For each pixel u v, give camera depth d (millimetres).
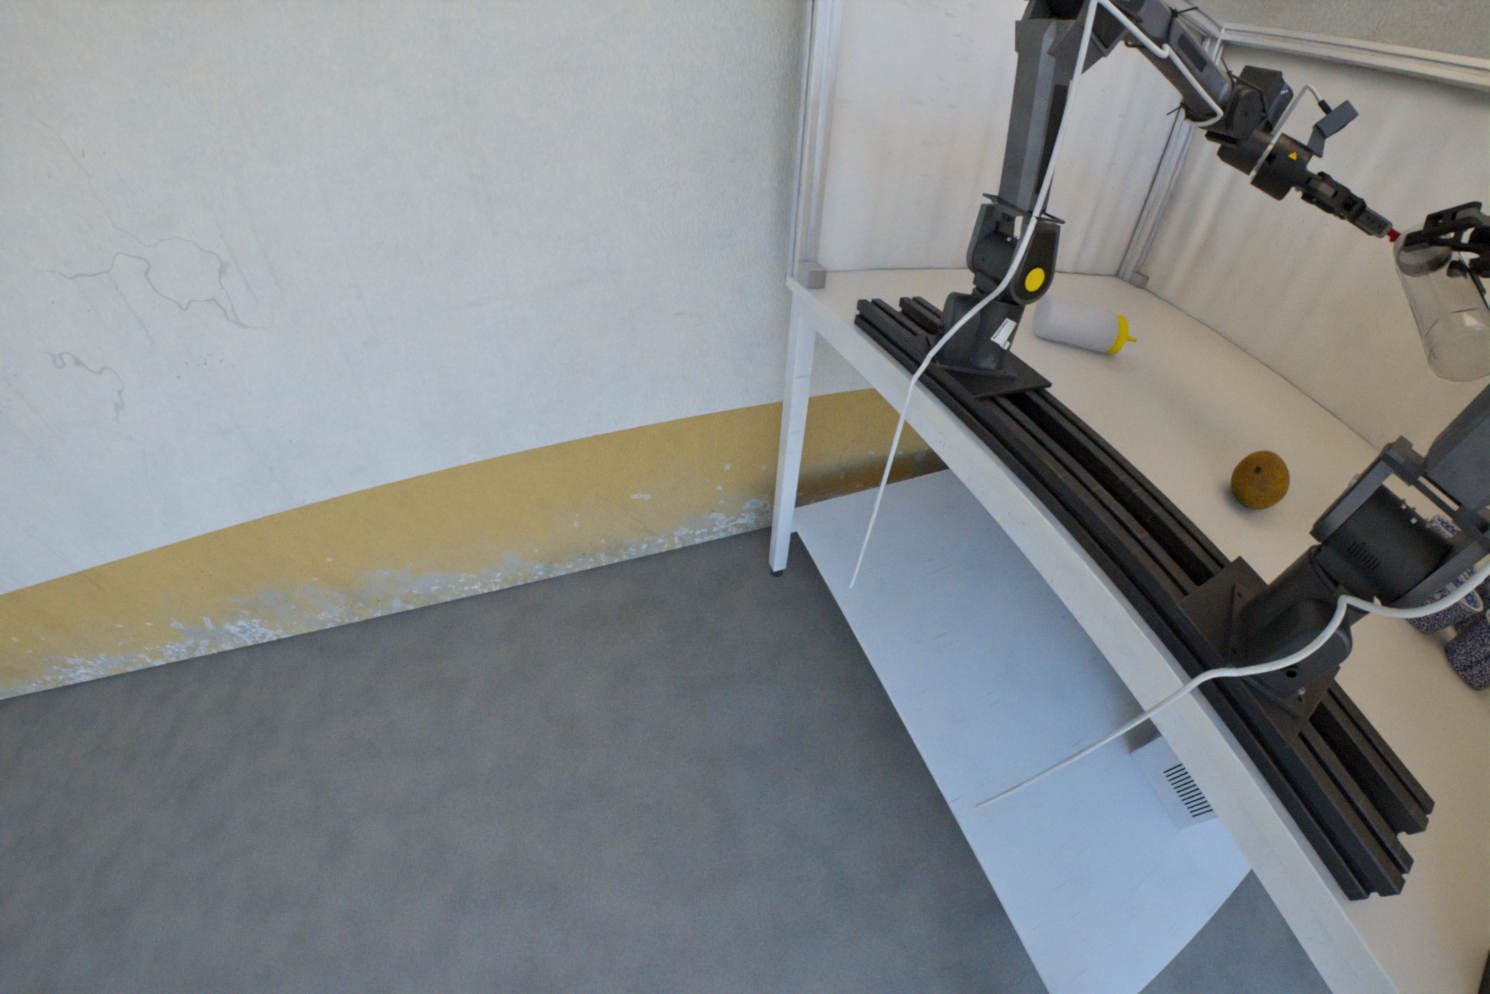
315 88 442
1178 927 586
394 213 623
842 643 1305
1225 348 853
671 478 1284
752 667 1247
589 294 866
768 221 877
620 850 914
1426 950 139
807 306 815
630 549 1427
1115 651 382
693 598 1388
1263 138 350
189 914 607
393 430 893
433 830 885
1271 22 556
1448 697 266
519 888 830
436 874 819
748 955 778
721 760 1074
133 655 932
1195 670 305
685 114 684
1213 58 646
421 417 902
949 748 873
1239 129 339
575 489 1196
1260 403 676
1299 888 203
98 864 600
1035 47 289
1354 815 186
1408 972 135
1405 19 358
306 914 690
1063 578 433
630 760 1059
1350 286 605
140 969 495
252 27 347
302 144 485
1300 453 570
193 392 634
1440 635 320
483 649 1226
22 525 561
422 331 784
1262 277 777
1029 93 319
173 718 913
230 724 947
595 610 1341
